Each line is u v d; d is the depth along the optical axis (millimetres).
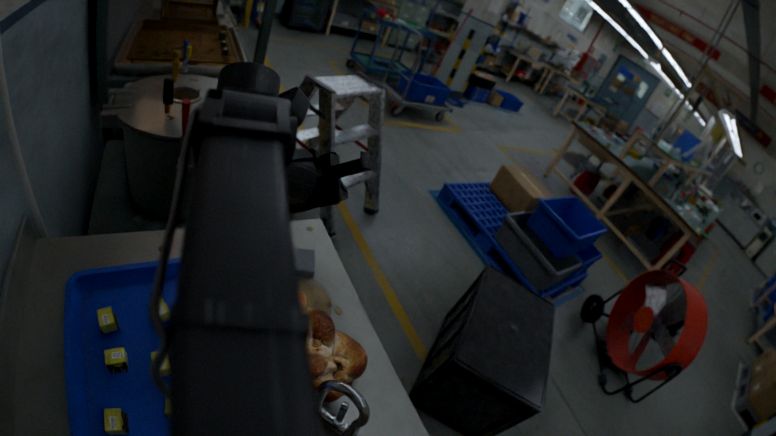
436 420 1343
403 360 1529
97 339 451
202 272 128
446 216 2529
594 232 1998
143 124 750
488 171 3393
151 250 620
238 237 147
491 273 1533
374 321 1644
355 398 444
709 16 3803
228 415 94
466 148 3634
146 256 605
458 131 3937
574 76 8855
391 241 2122
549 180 3867
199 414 91
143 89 855
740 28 3200
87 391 386
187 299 114
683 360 1375
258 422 96
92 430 350
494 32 6911
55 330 425
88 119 1062
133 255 594
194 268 128
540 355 1248
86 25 882
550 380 1683
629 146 2967
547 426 1452
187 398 93
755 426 1567
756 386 1847
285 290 137
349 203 2260
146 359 467
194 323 112
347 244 1977
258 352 114
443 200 2637
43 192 639
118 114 748
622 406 1663
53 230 699
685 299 1506
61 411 345
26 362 363
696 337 1353
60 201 765
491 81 5054
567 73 8561
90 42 970
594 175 3815
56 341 414
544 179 3826
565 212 2385
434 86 3959
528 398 1078
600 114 7106
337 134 1780
